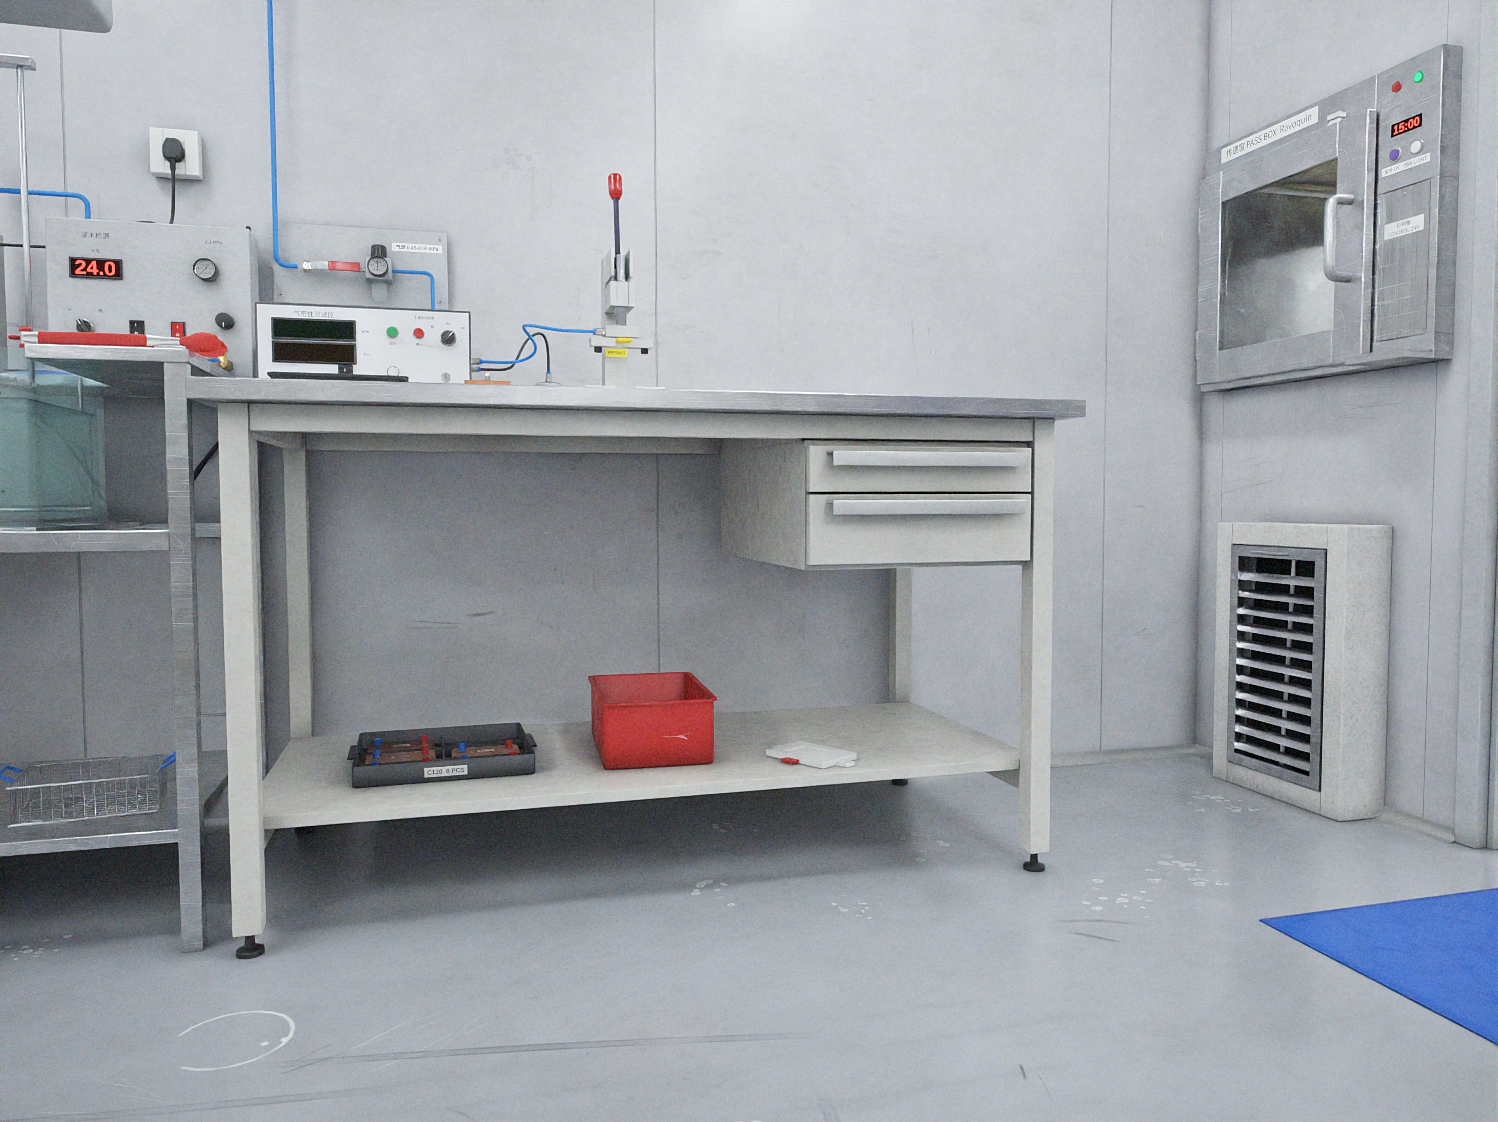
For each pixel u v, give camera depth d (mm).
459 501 2252
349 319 1840
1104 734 2711
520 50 2240
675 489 2377
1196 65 2688
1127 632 2715
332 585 2192
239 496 1514
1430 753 2114
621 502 2346
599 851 2019
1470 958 1533
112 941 1612
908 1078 1225
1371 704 2197
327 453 2176
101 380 1752
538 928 1657
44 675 2058
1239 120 2595
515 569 2291
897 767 1864
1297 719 2337
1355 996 1423
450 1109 1165
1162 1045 1297
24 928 1662
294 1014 1381
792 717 2294
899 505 1754
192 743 1559
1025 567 1892
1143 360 2688
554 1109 1164
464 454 2250
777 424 1731
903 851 2014
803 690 2484
